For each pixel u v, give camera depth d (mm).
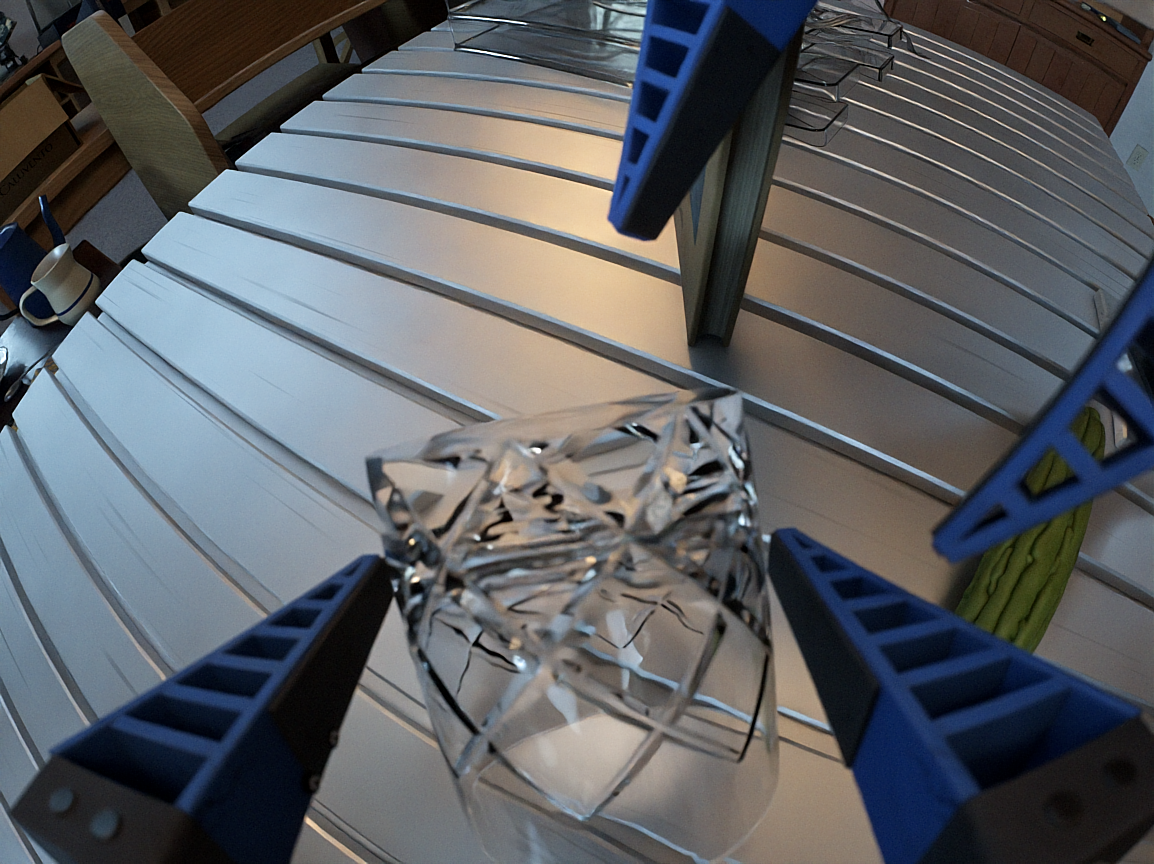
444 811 145
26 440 228
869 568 178
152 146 505
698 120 83
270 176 345
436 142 324
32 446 225
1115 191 316
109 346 258
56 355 262
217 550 204
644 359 230
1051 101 406
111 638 171
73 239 1711
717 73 77
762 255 255
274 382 232
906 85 372
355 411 221
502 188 290
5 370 466
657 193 92
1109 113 1209
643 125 86
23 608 176
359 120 355
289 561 189
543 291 248
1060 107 400
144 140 502
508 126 328
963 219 273
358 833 141
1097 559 167
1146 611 150
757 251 256
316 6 698
